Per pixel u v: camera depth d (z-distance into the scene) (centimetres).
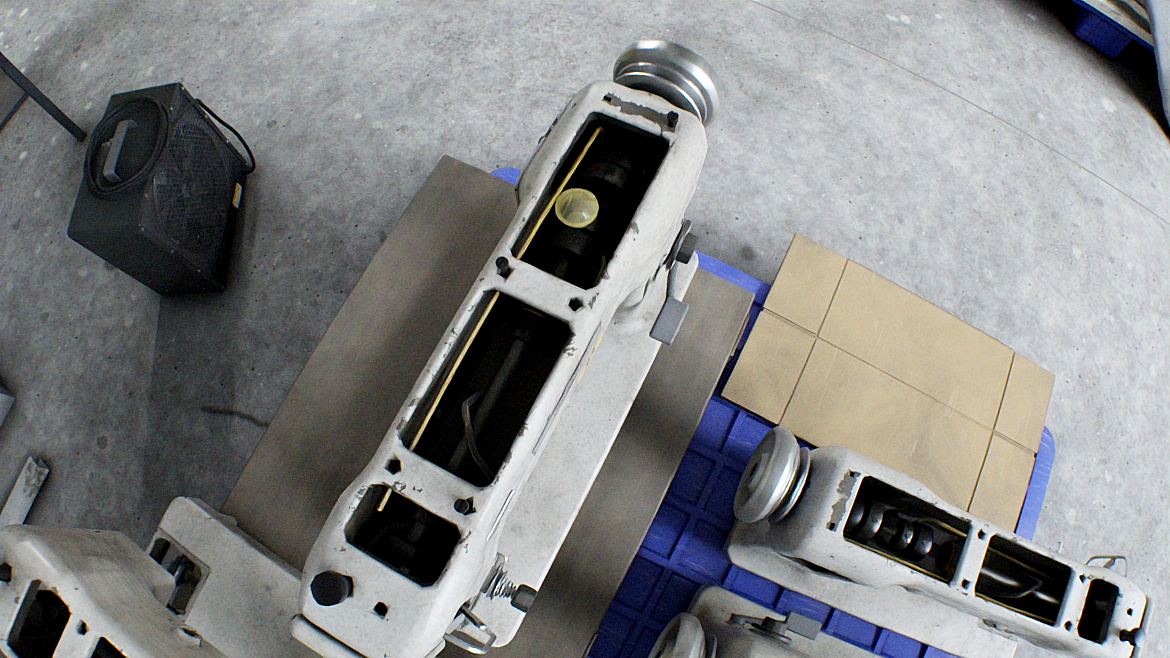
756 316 95.5
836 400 89.1
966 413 88.2
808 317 93.7
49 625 34.4
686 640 50.7
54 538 37.1
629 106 46.8
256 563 56.0
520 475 40.4
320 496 66.7
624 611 79.8
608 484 67.8
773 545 61.2
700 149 47.4
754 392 89.6
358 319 74.4
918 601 71.8
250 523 65.3
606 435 61.4
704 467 87.4
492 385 43.2
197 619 53.6
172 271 100.5
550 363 48.2
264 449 68.4
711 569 82.2
